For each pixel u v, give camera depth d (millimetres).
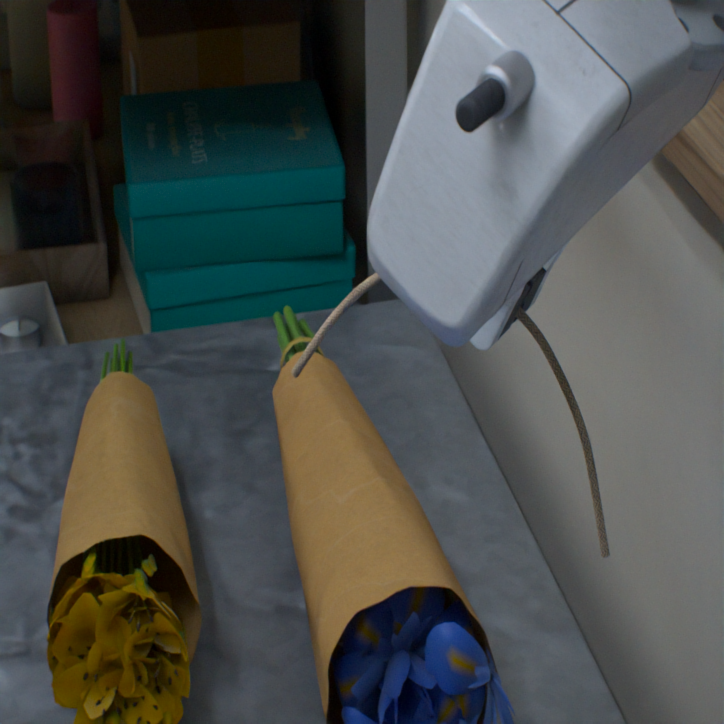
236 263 1794
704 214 1059
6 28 2426
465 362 1606
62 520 1250
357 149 1974
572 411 627
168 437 1488
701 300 1074
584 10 512
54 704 1222
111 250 2004
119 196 1923
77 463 1321
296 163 1781
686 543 1128
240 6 2021
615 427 1238
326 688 1130
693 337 1090
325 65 2108
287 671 1245
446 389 1541
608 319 1234
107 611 1149
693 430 1102
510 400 1479
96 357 1595
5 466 1458
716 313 1053
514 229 504
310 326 1633
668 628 1170
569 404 627
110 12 2534
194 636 1219
